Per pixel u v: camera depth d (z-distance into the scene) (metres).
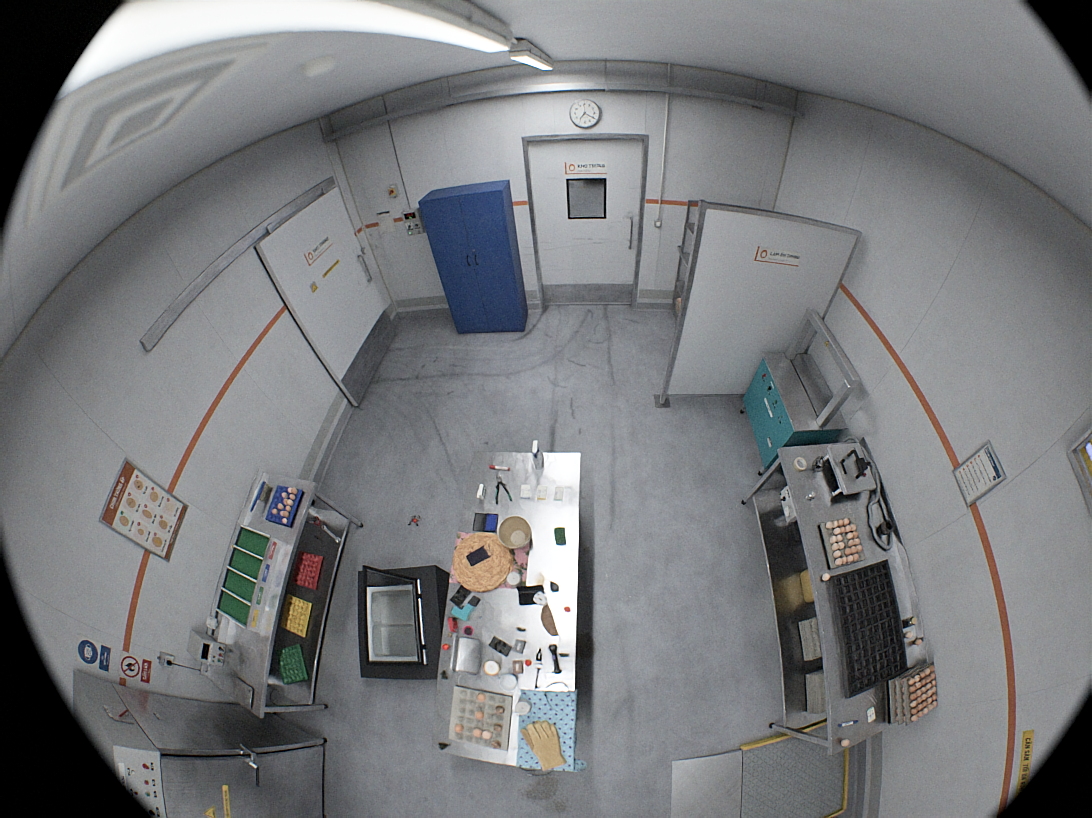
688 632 2.046
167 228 1.024
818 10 0.297
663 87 2.232
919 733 0.674
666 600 2.223
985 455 0.931
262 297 2.102
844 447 1.899
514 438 3.225
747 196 3.143
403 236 3.626
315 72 0.535
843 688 1.030
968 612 0.789
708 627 2.053
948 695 0.643
